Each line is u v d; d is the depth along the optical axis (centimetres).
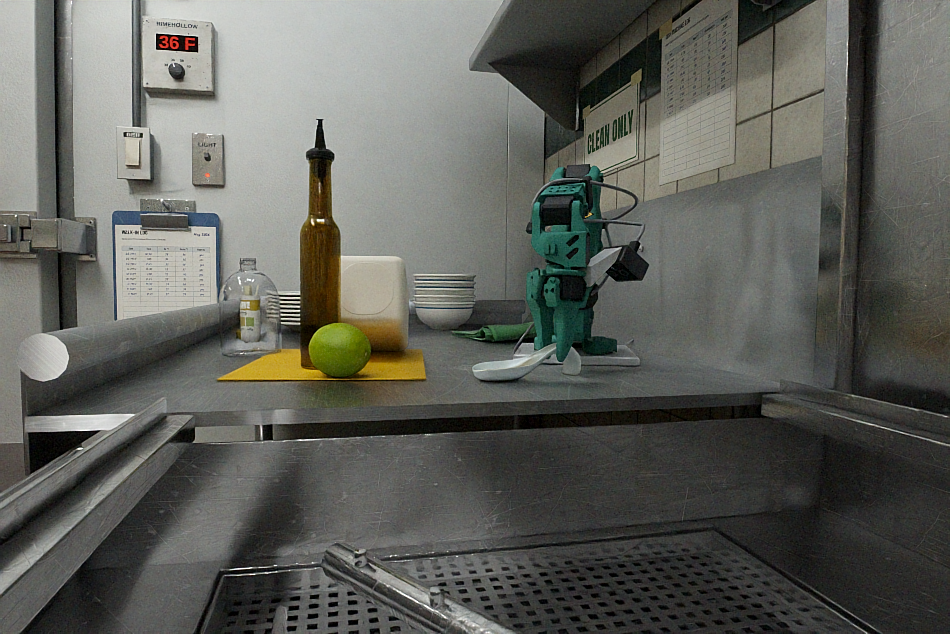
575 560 50.0
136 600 39.7
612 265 67.3
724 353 74.2
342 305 73.2
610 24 109.6
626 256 66.0
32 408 44.1
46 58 125.1
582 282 64.8
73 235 127.0
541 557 49.3
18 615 19.6
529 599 44.6
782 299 65.5
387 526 48.5
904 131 49.1
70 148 132.0
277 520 46.5
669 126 97.3
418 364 73.1
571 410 52.8
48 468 38.9
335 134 144.7
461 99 150.9
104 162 133.9
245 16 138.5
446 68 149.6
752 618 48.4
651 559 51.3
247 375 62.9
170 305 137.0
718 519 55.0
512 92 153.8
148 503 44.4
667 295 88.8
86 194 133.5
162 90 134.0
